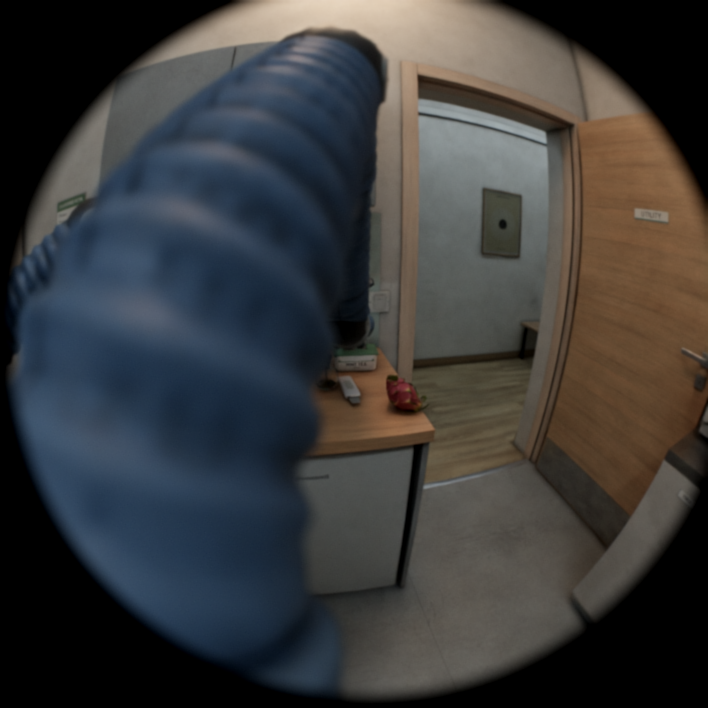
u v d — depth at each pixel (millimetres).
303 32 153
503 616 902
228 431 54
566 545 1209
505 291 3396
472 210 3032
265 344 66
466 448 2131
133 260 50
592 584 747
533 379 1932
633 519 666
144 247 51
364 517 912
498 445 2137
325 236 86
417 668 712
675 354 874
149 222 51
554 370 1720
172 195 60
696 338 758
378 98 164
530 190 3071
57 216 873
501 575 1129
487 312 3430
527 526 1401
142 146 75
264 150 78
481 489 1732
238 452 55
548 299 1746
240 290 61
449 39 981
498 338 3567
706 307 695
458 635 850
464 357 3534
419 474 886
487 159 2876
